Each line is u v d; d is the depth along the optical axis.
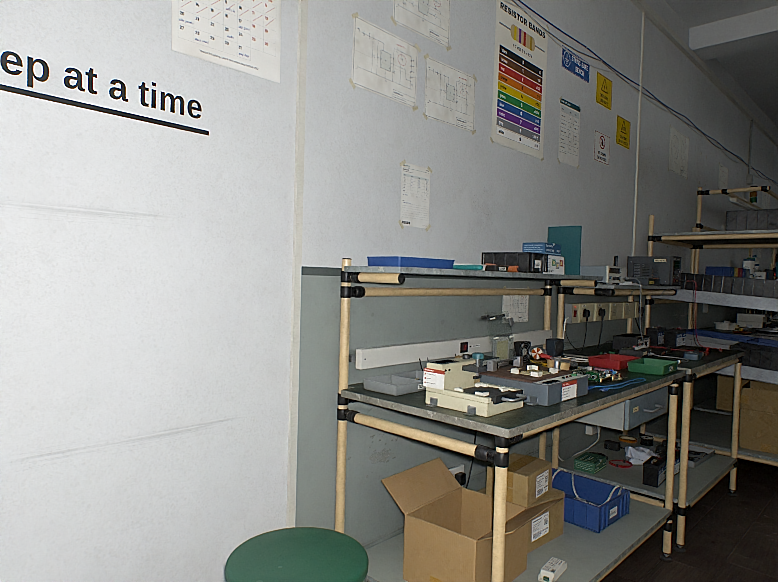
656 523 2.066
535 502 1.845
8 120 1.074
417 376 1.837
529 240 2.505
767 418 3.088
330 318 1.679
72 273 1.165
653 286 2.817
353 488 1.777
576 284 2.470
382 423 1.554
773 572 2.150
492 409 1.380
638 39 3.324
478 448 1.337
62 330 1.156
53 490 1.156
